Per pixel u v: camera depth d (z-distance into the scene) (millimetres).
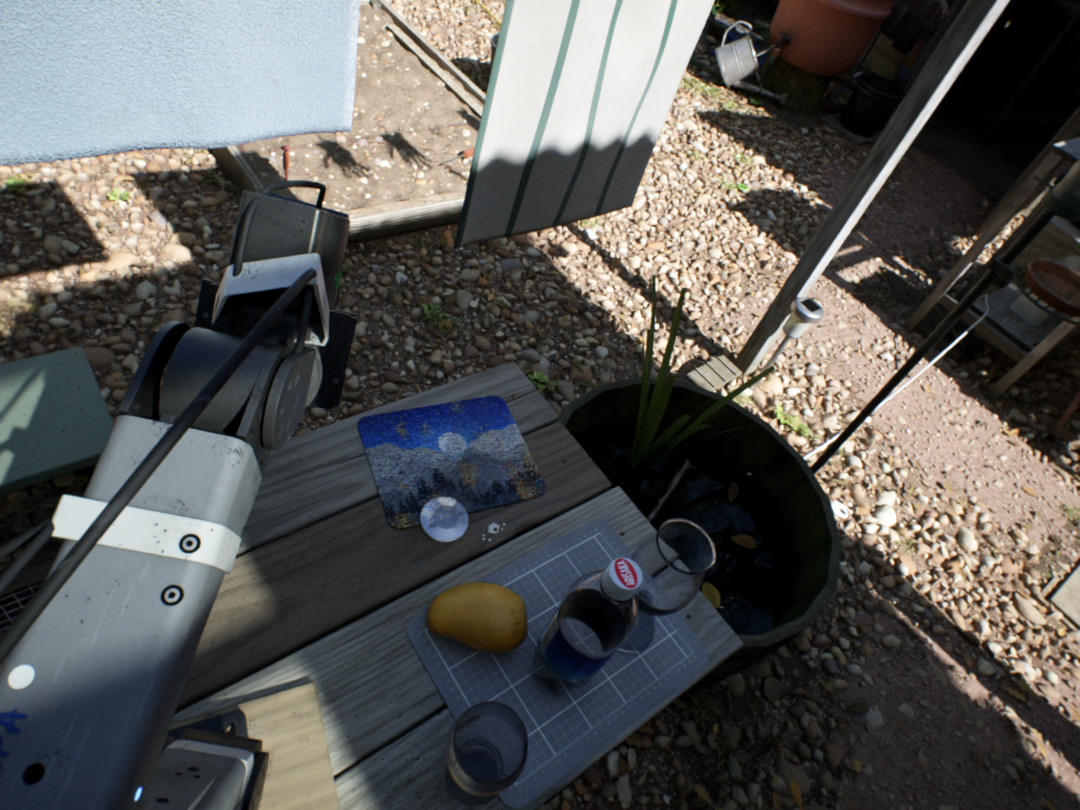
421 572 816
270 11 672
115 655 268
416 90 3003
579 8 897
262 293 386
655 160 3316
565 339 2304
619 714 758
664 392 1330
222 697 681
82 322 1890
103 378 1801
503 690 746
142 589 281
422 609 787
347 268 2252
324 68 743
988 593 2002
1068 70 5183
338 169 2509
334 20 713
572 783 1419
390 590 793
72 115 630
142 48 629
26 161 633
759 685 1662
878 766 1581
